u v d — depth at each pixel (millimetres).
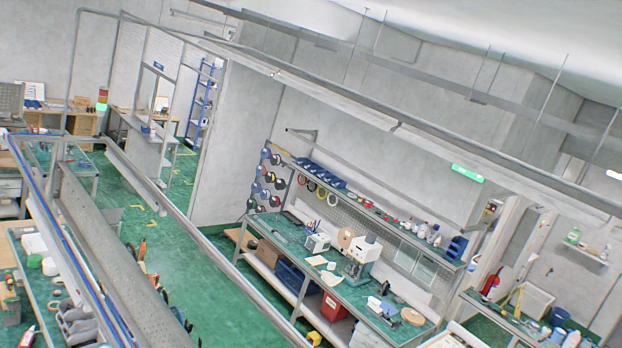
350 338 4502
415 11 2269
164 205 2529
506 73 3781
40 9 6572
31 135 2811
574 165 6097
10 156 4636
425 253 4034
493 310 3738
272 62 3599
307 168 5173
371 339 3870
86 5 6978
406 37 4162
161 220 6023
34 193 2187
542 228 5598
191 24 8330
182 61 5948
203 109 8801
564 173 5888
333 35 3512
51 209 2082
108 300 2548
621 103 1932
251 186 6045
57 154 2974
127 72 7905
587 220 1960
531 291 6949
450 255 4034
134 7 7494
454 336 4073
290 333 1776
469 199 4036
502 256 5522
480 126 3953
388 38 3989
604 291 6343
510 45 2369
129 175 2850
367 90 4851
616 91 2902
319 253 4854
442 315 4176
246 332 4436
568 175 6107
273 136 5990
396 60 4578
